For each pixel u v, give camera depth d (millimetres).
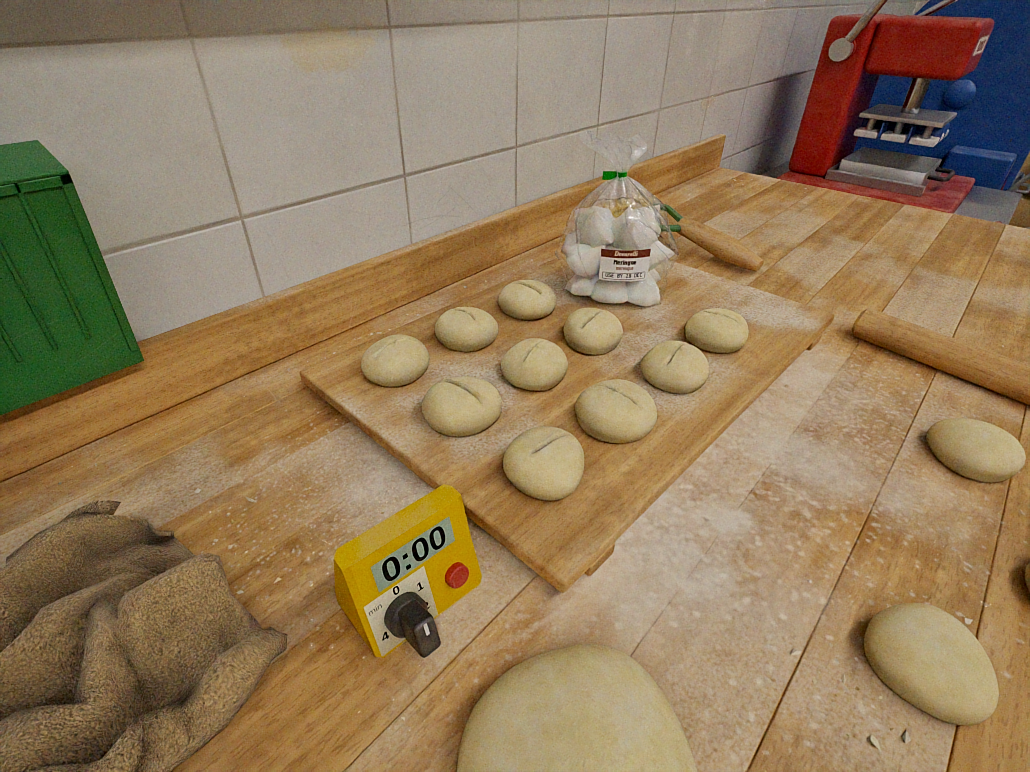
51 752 255
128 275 481
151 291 500
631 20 859
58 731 259
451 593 364
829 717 313
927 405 550
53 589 332
